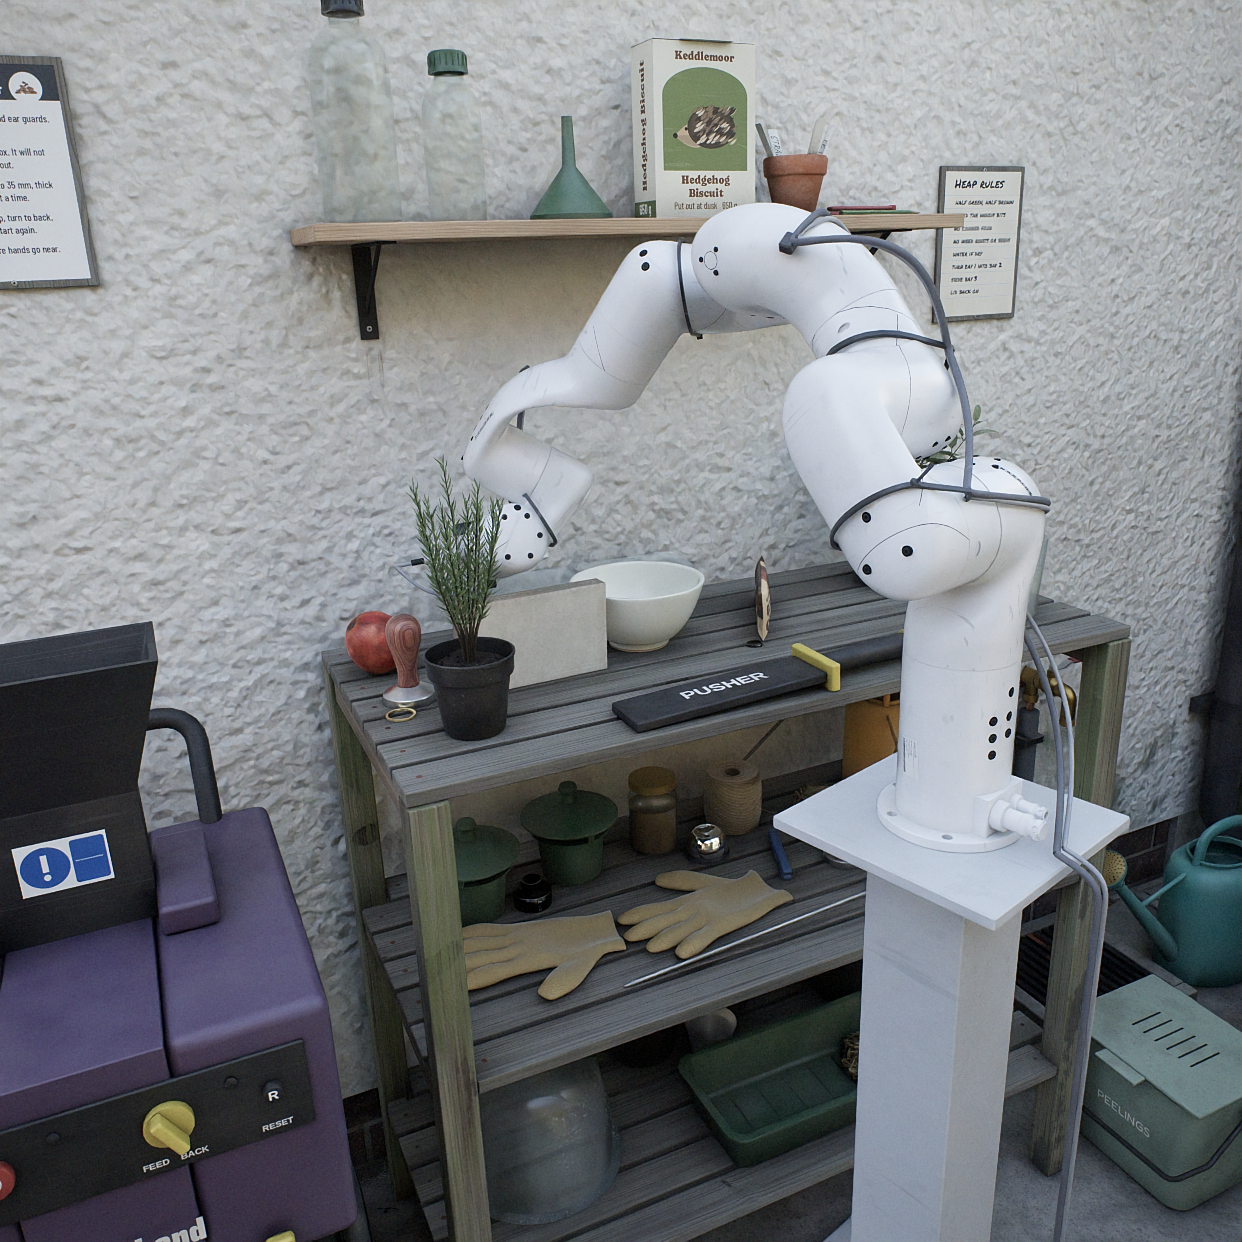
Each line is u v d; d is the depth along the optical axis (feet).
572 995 3.997
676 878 4.630
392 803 4.872
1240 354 6.492
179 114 3.795
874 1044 3.287
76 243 3.748
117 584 4.125
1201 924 6.363
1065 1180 2.990
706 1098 4.581
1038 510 2.727
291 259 4.081
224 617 4.331
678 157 4.254
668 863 4.851
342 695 4.042
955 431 2.832
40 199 3.667
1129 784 7.150
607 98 4.431
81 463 3.960
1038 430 5.950
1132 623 6.725
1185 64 5.702
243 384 4.127
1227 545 6.923
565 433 4.751
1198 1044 5.092
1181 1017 5.275
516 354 4.559
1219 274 6.232
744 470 5.200
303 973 3.014
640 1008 3.915
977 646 2.750
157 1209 2.857
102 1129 2.716
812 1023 5.079
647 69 4.155
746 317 3.471
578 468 3.821
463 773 3.300
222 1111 2.848
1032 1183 5.171
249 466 4.217
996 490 2.634
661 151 4.218
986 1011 3.138
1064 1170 2.982
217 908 3.246
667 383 4.898
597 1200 4.372
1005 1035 3.267
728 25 4.568
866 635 4.371
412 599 4.653
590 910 4.518
